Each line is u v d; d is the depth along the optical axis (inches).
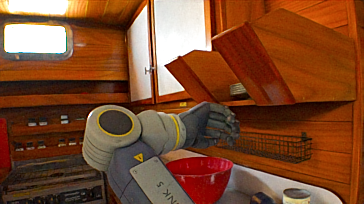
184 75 20.30
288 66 13.94
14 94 52.39
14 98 47.78
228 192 36.59
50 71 51.94
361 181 21.87
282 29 13.53
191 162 38.80
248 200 32.96
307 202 22.85
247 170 34.54
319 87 16.19
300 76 14.72
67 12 49.07
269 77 13.65
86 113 62.90
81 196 44.21
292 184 27.48
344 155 22.08
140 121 10.99
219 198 31.78
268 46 12.82
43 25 49.55
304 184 25.96
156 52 41.87
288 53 13.91
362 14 21.23
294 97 14.20
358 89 20.16
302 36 14.79
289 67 14.00
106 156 9.81
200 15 27.91
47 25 50.06
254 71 14.06
